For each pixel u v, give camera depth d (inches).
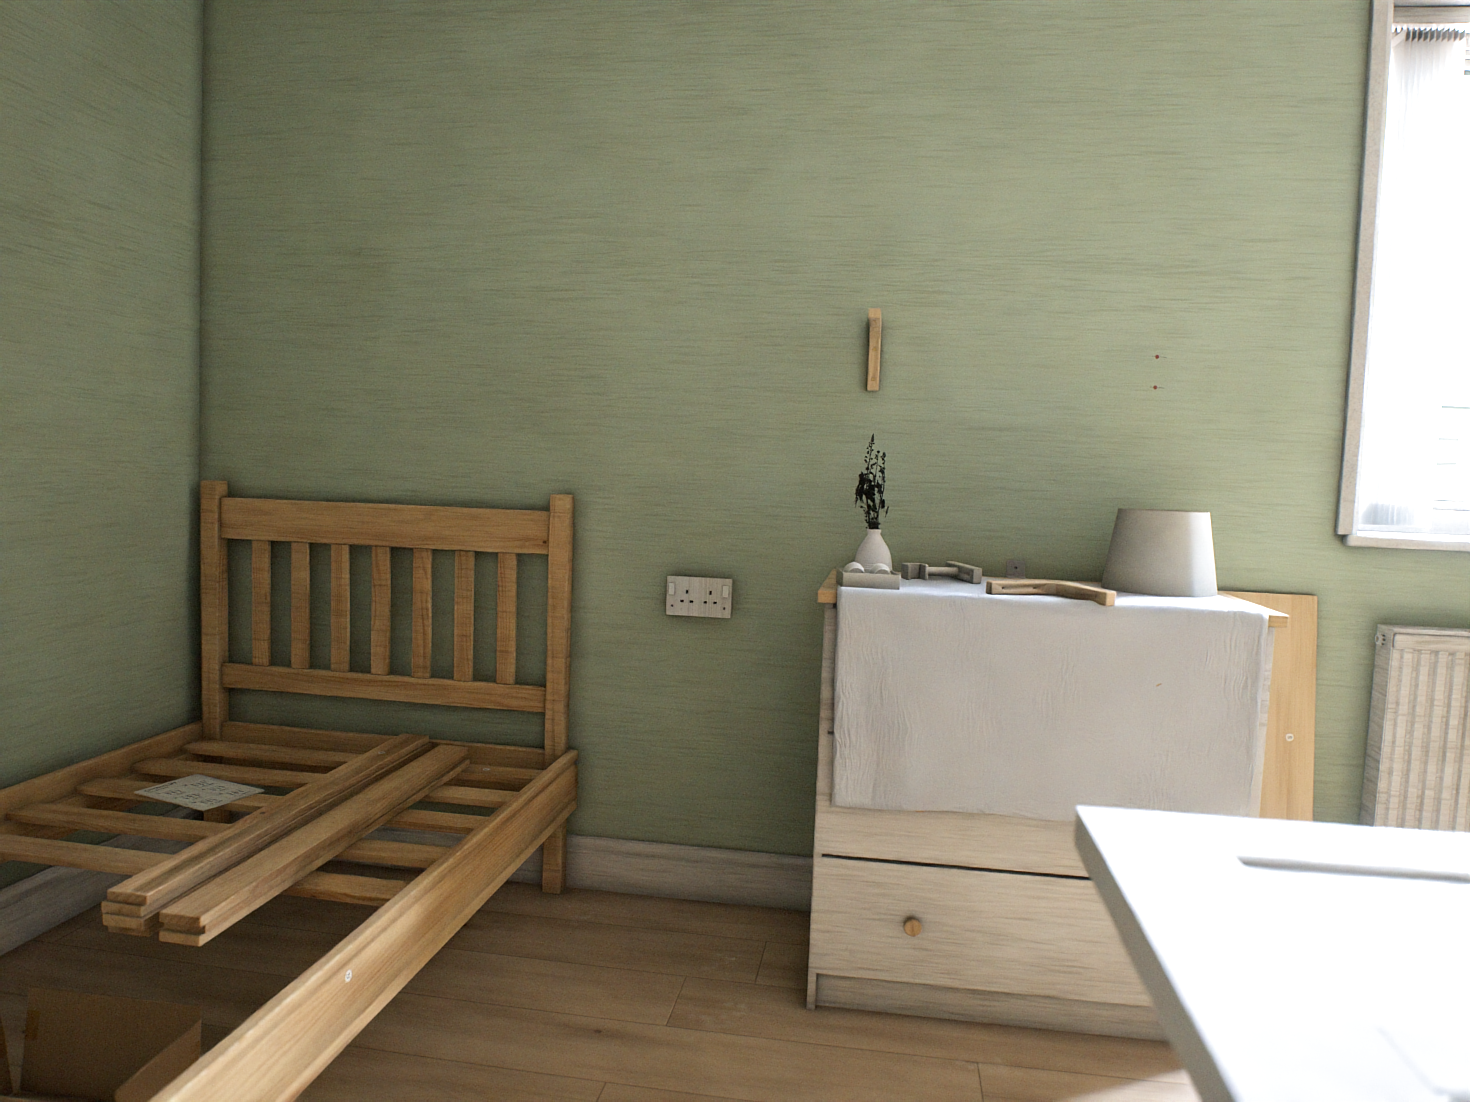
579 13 89.39
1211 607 67.38
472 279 92.66
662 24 88.34
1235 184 82.10
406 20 91.88
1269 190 81.73
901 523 88.28
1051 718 69.14
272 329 96.08
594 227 90.57
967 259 85.83
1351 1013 21.48
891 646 70.28
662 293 90.05
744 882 92.06
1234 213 82.28
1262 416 83.09
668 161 89.13
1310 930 26.15
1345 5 79.80
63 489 81.85
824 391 88.48
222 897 58.17
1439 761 79.68
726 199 88.59
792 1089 64.49
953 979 72.51
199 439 98.10
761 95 87.47
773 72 87.17
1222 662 67.16
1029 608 68.73
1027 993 71.76
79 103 81.06
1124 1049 70.20
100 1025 60.10
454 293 93.02
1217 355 83.29
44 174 78.12
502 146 91.34
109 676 87.84
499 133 91.29
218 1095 42.99
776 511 89.89
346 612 94.91
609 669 93.31
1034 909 71.26
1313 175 81.13
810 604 90.02
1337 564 83.00
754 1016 73.20
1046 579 85.39
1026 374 85.76
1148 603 68.40
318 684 95.77
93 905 85.98
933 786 70.69
